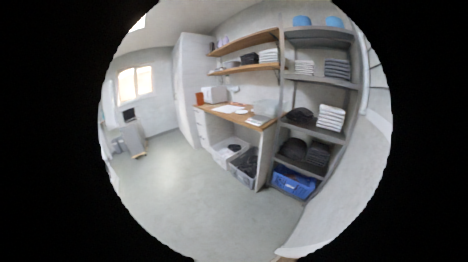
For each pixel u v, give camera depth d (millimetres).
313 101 837
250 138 1614
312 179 926
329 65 455
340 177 366
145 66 1472
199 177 1203
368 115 224
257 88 1254
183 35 1026
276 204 850
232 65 1154
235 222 669
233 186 1115
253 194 1004
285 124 715
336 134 513
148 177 951
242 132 1709
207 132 1444
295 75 559
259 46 1026
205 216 694
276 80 1045
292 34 535
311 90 819
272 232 542
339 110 506
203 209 770
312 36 476
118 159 927
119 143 1096
